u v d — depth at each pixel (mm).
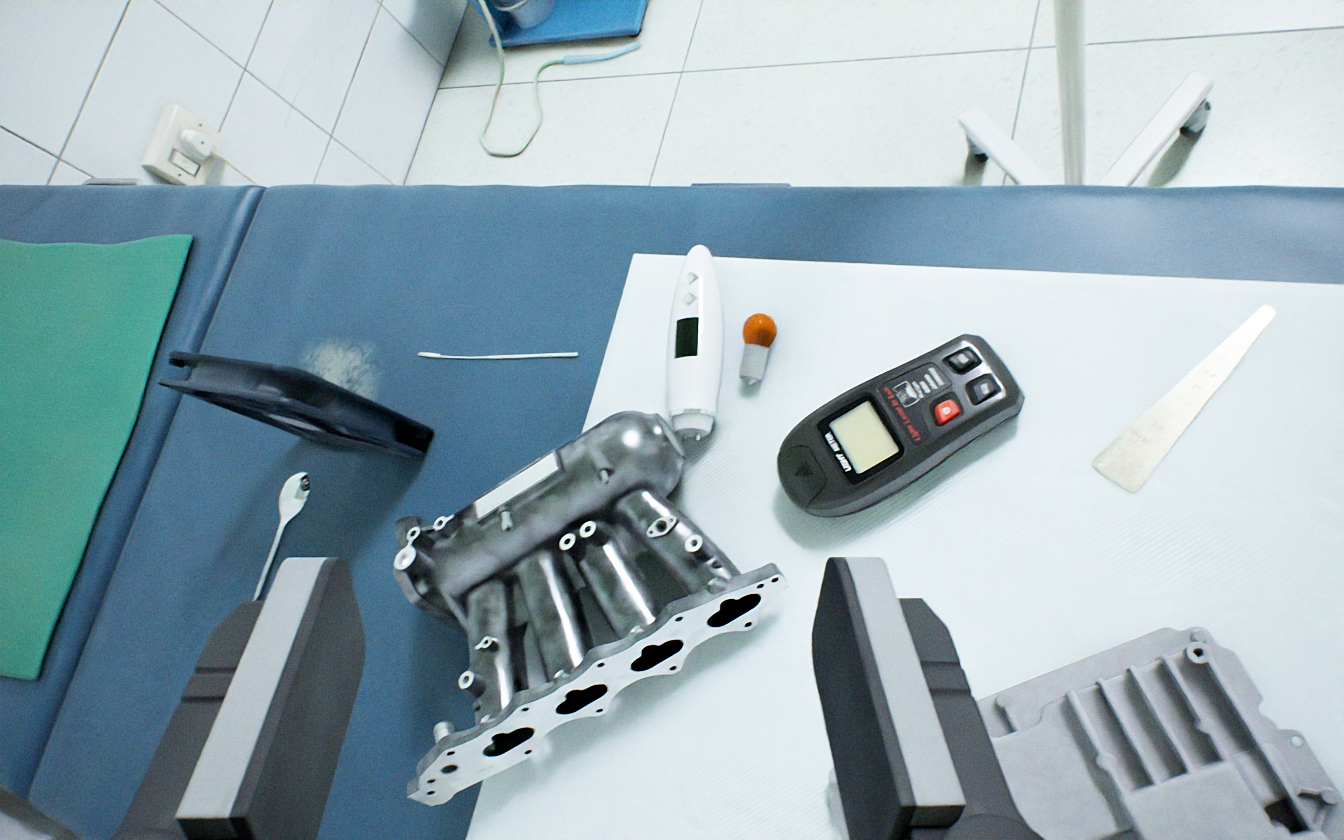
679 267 634
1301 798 392
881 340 551
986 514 493
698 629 508
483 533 543
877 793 97
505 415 662
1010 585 477
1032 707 447
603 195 692
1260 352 460
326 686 109
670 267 637
